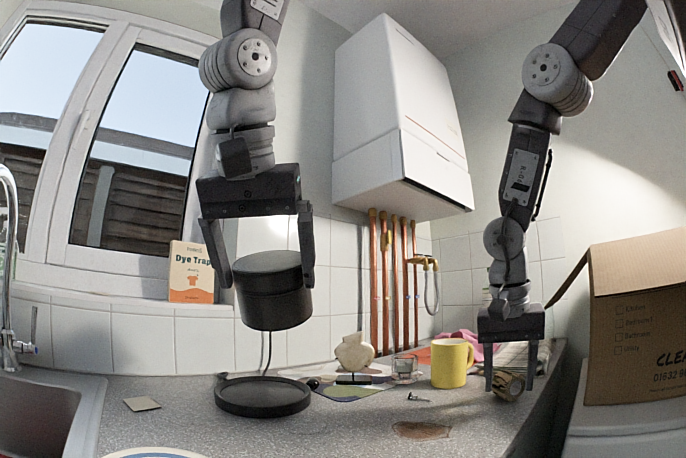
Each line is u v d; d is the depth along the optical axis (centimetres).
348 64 95.5
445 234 122.8
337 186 89.8
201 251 66.0
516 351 66.1
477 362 66.5
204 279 65.5
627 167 62.9
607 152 69.2
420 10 101.4
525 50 94.4
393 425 35.6
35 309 28.8
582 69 23.5
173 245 60.9
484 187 110.2
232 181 27.6
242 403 39.3
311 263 33.3
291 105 86.9
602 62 21.3
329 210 90.6
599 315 37.6
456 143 97.1
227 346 61.5
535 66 28.1
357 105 87.7
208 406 38.9
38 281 40.8
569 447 28.3
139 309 49.5
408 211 98.9
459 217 118.3
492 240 37.4
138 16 62.0
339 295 87.0
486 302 93.8
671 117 44.9
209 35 81.7
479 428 30.7
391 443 30.1
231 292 67.2
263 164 27.4
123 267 59.2
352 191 83.9
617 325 34.1
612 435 23.6
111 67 58.2
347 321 87.4
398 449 28.4
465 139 119.2
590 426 27.3
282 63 86.8
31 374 24.7
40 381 24.4
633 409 24.7
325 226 87.8
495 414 34.1
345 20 110.4
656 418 17.9
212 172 29.9
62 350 35.1
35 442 17.8
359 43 92.2
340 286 87.8
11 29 25.2
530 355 36.2
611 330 34.9
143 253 65.2
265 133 26.2
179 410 34.8
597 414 29.8
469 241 112.5
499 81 105.9
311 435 32.8
